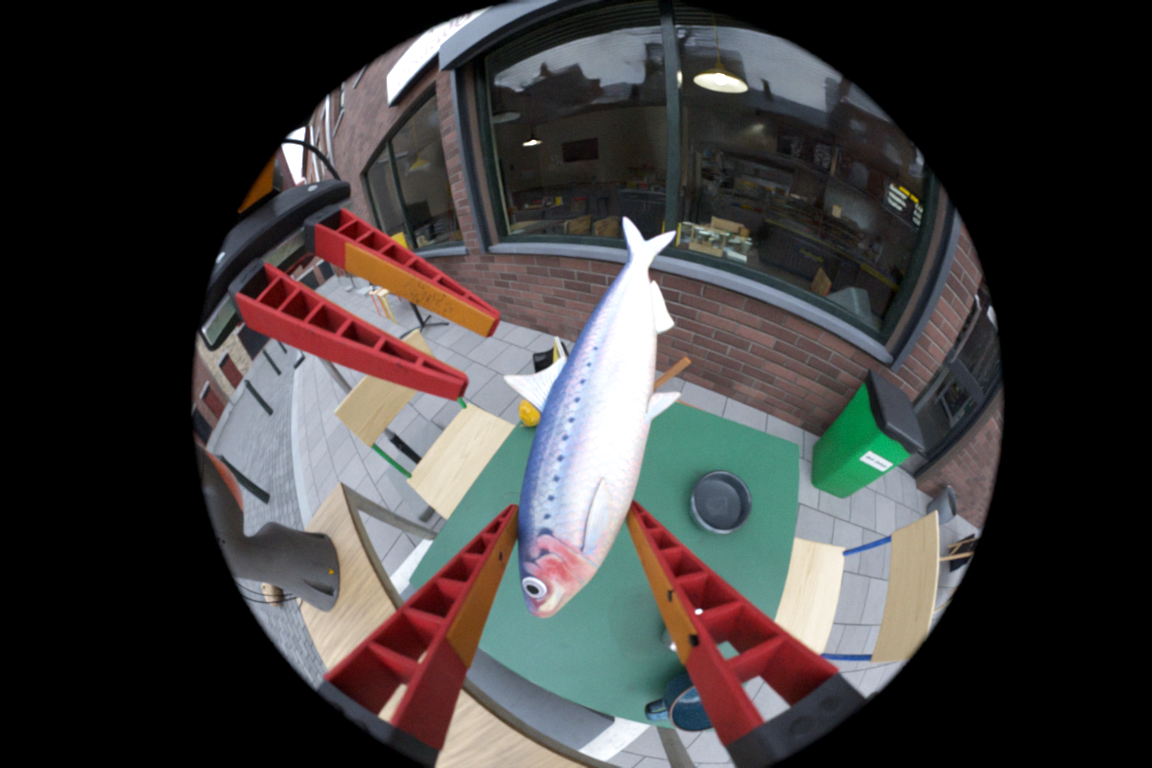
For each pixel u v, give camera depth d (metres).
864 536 0.721
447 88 0.497
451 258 1.878
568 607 0.280
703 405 1.437
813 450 1.136
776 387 1.207
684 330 1.321
